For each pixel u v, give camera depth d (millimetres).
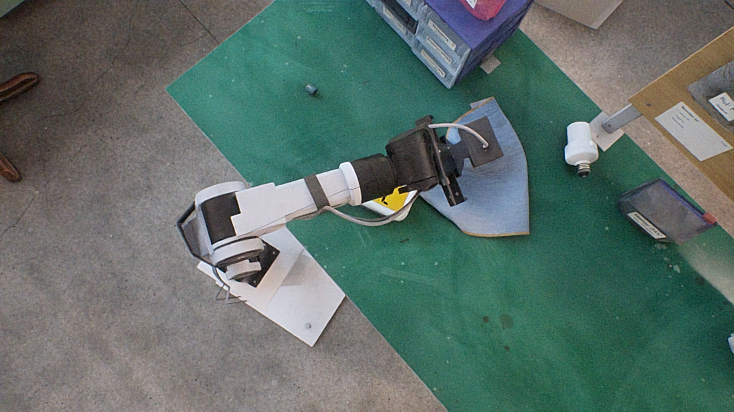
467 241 944
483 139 684
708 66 681
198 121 974
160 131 1753
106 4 1825
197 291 1667
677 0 1857
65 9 1820
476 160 735
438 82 993
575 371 909
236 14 1826
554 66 1002
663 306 930
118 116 1759
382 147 971
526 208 936
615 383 907
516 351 913
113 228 1697
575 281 935
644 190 880
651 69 1813
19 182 1718
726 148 758
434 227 947
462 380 904
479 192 957
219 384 1621
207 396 1615
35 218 1699
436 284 930
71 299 1658
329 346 1645
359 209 951
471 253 940
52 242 1687
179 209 1710
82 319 1648
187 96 982
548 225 951
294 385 1624
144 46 1802
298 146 969
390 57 1000
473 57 900
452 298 927
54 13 1817
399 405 1618
